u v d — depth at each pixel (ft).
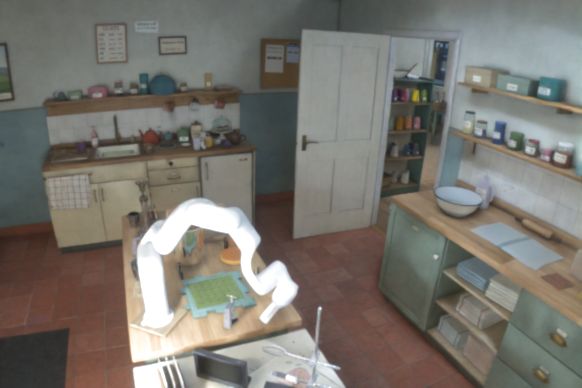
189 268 6.386
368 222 14.051
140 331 4.914
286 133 15.101
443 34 9.542
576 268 5.951
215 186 12.619
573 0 6.272
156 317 4.935
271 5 13.041
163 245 4.664
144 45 11.940
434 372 7.799
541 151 7.513
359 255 12.323
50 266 10.849
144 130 12.923
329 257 12.157
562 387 5.289
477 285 7.278
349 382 7.583
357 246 12.848
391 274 9.556
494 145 8.017
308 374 4.476
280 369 4.539
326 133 12.163
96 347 8.050
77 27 10.913
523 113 7.797
